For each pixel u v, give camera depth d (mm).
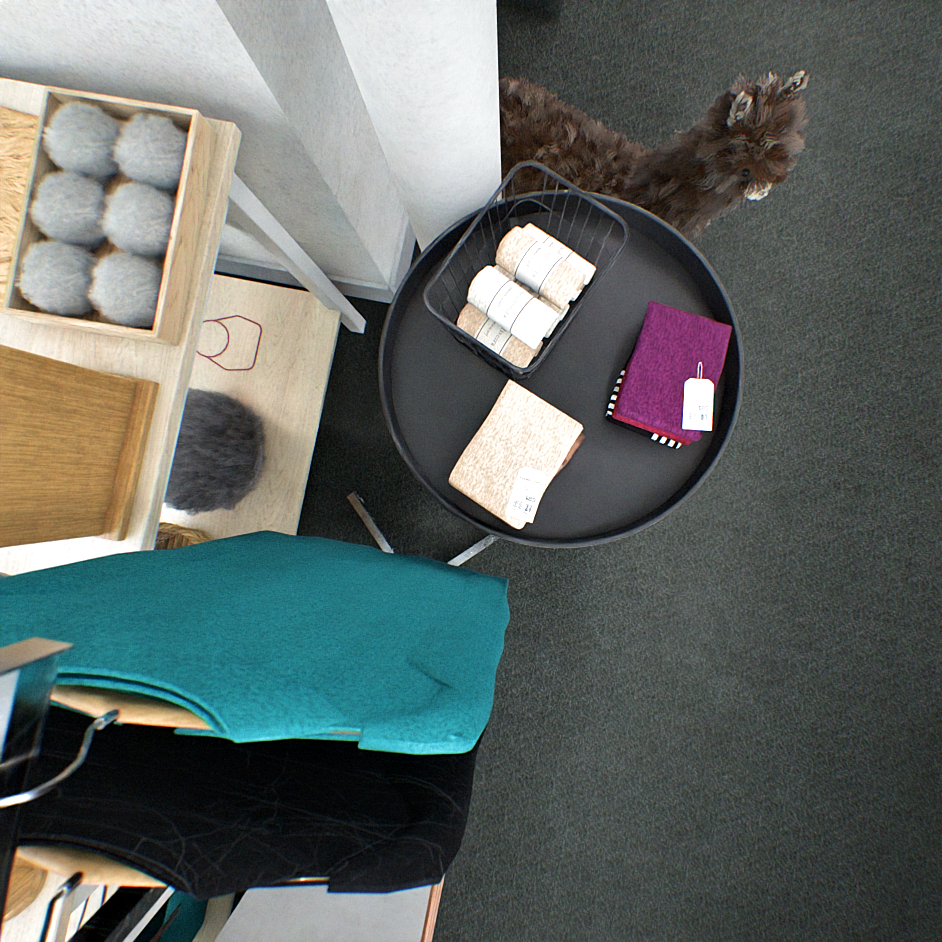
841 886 1638
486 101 788
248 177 1075
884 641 1664
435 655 500
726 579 1672
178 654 378
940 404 1689
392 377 1037
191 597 541
